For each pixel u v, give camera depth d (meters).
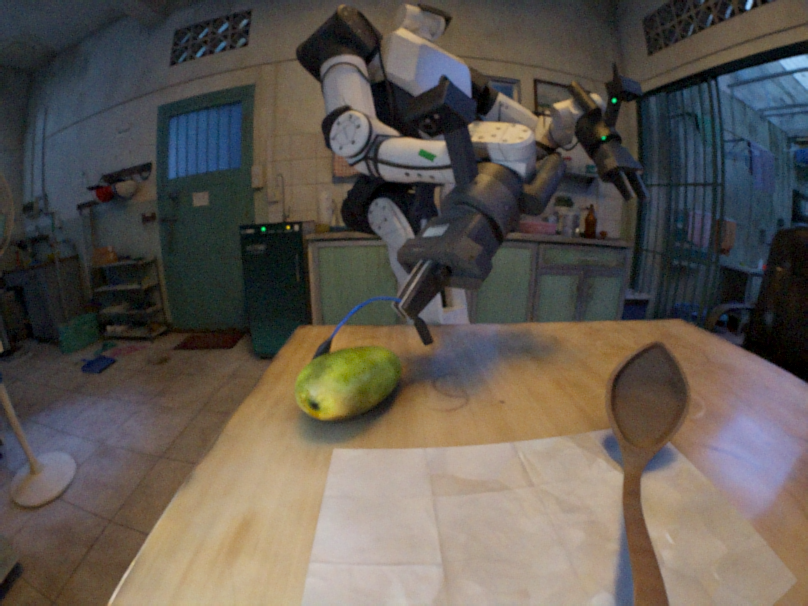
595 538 0.149
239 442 0.247
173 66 1.948
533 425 0.271
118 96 1.966
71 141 2.030
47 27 1.172
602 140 0.538
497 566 0.143
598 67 2.036
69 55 1.706
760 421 0.207
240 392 1.722
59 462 0.868
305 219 2.395
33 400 1.290
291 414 0.293
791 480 0.124
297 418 0.287
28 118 1.842
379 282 1.971
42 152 1.986
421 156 0.443
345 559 0.151
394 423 0.283
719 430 0.215
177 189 2.283
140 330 2.466
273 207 2.359
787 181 2.212
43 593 0.364
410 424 0.282
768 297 0.818
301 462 0.230
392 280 1.969
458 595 0.128
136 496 0.889
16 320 2.136
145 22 1.694
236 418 0.280
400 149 0.458
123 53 1.829
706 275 1.629
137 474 0.998
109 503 0.815
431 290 0.335
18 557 0.380
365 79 0.514
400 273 0.757
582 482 0.197
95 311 2.504
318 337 0.491
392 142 0.470
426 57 0.560
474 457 0.236
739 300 2.683
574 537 0.153
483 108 0.820
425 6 0.577
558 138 0.747
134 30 1.764
